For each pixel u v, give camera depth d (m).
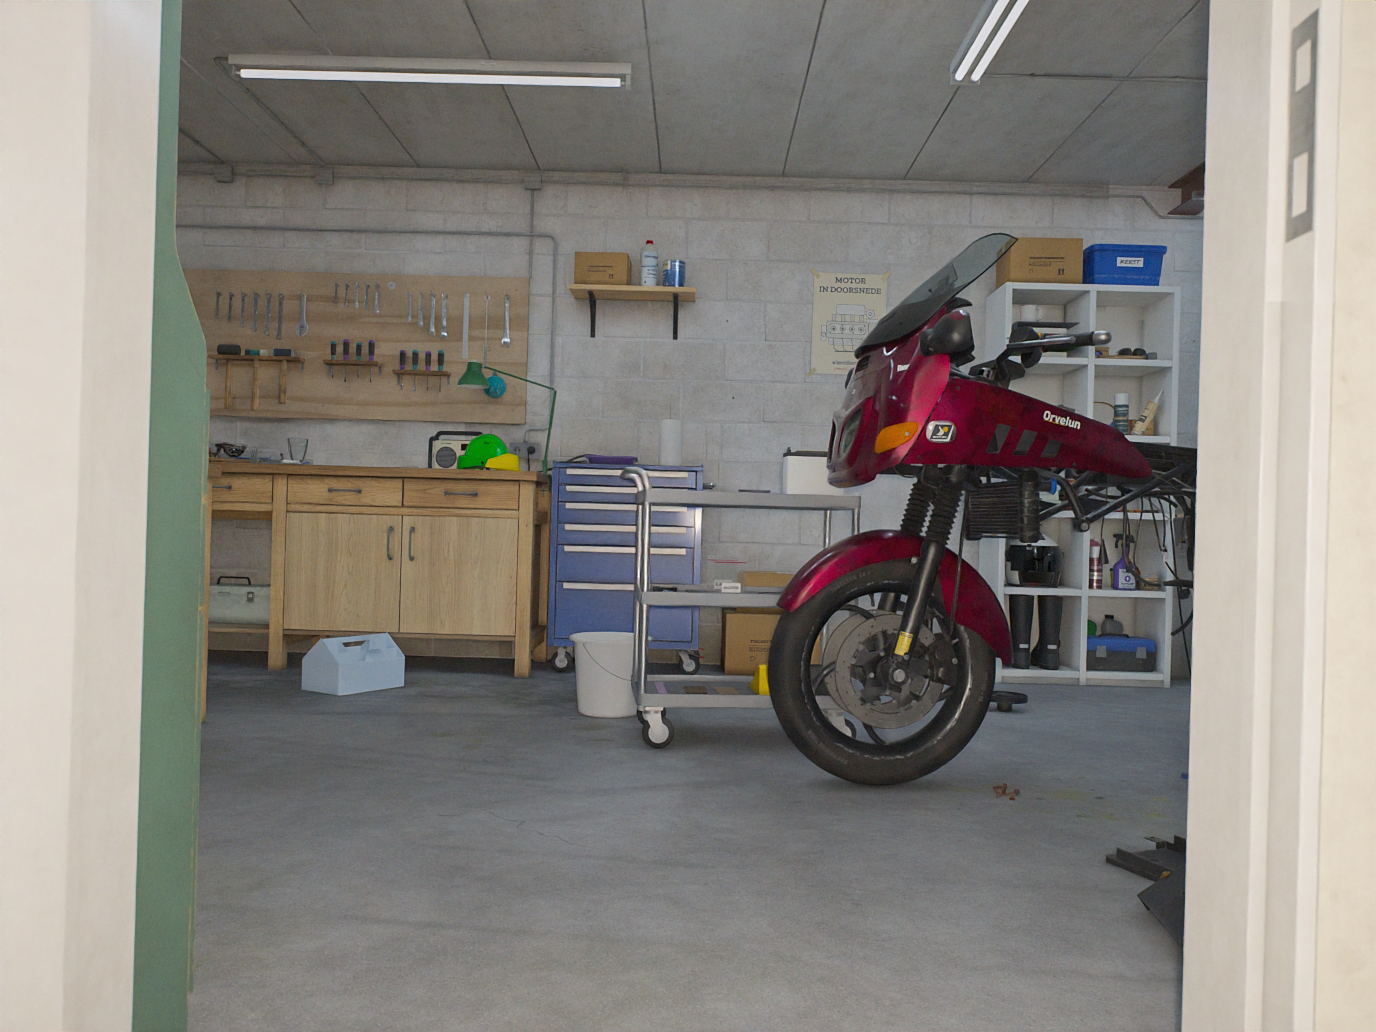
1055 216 5.312
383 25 3.803
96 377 0.892
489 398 5.297
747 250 5.328
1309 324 0.798
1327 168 0.792
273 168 5.351
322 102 4.531
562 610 4.837
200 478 1.355
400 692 4.212
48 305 0.754
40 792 0.759
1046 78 4.046
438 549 4.702
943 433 2.607
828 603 2.835
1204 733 0.943
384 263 5.344
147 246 0.968
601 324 5.335
